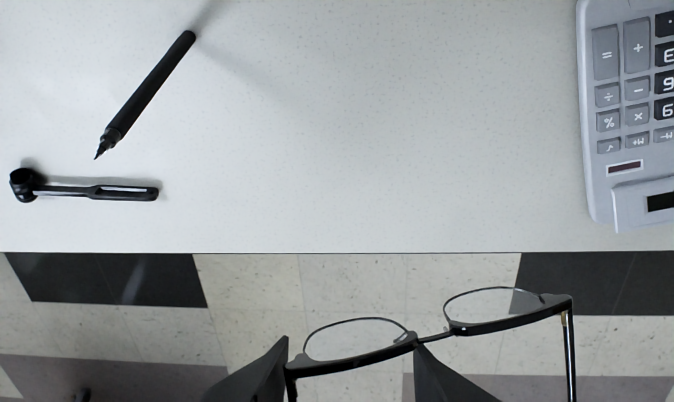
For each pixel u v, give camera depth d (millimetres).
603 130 375
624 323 1595
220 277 1608
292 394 239
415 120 401
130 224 488
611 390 1804
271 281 1600
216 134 422
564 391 1825
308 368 235
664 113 363
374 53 372
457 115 395
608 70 348
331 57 376
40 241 512
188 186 456
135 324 1783
